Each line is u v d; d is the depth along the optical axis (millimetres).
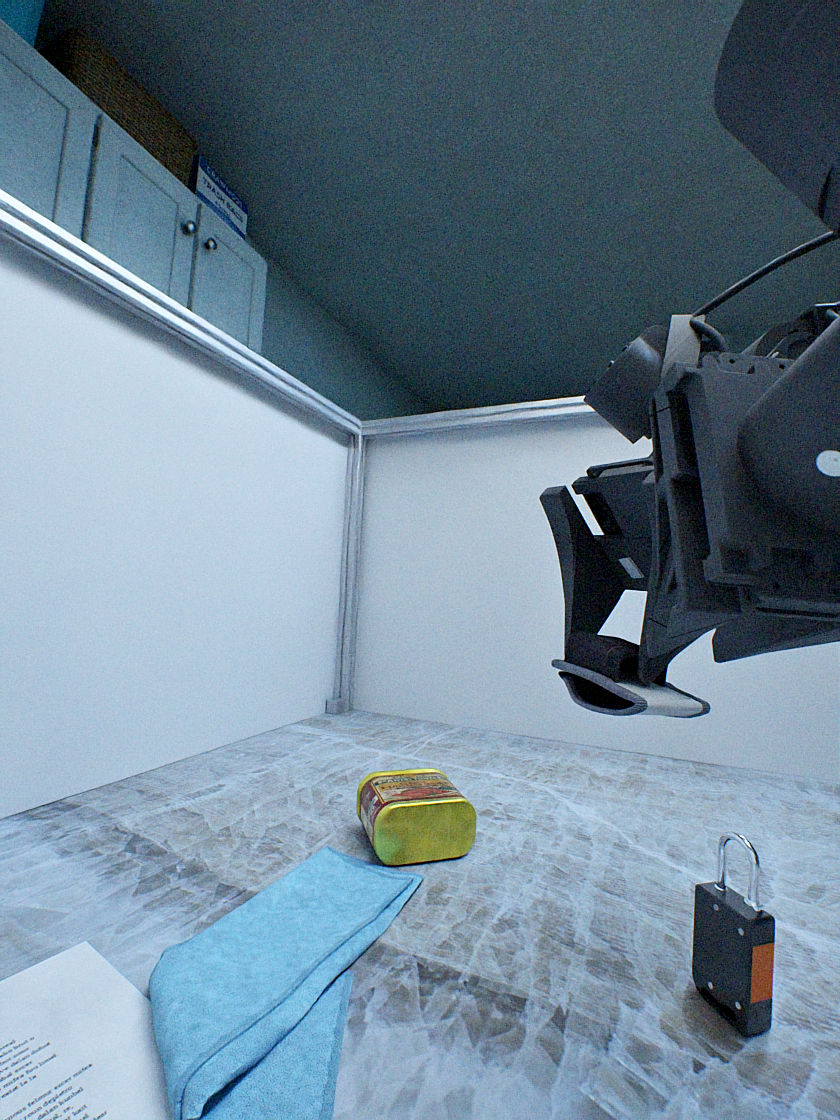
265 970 299
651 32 1172
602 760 771
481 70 1289
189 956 299
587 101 1358
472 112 1410
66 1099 220
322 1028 264
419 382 3285
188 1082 217
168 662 664
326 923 352
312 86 1352
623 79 1291
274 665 859
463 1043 265
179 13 1173
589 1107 231
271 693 853
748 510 159
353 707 1041
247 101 1401
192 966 290
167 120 1288
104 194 1103
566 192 1681
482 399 3519
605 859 469
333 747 778
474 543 960
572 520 343
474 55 1252
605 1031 275
